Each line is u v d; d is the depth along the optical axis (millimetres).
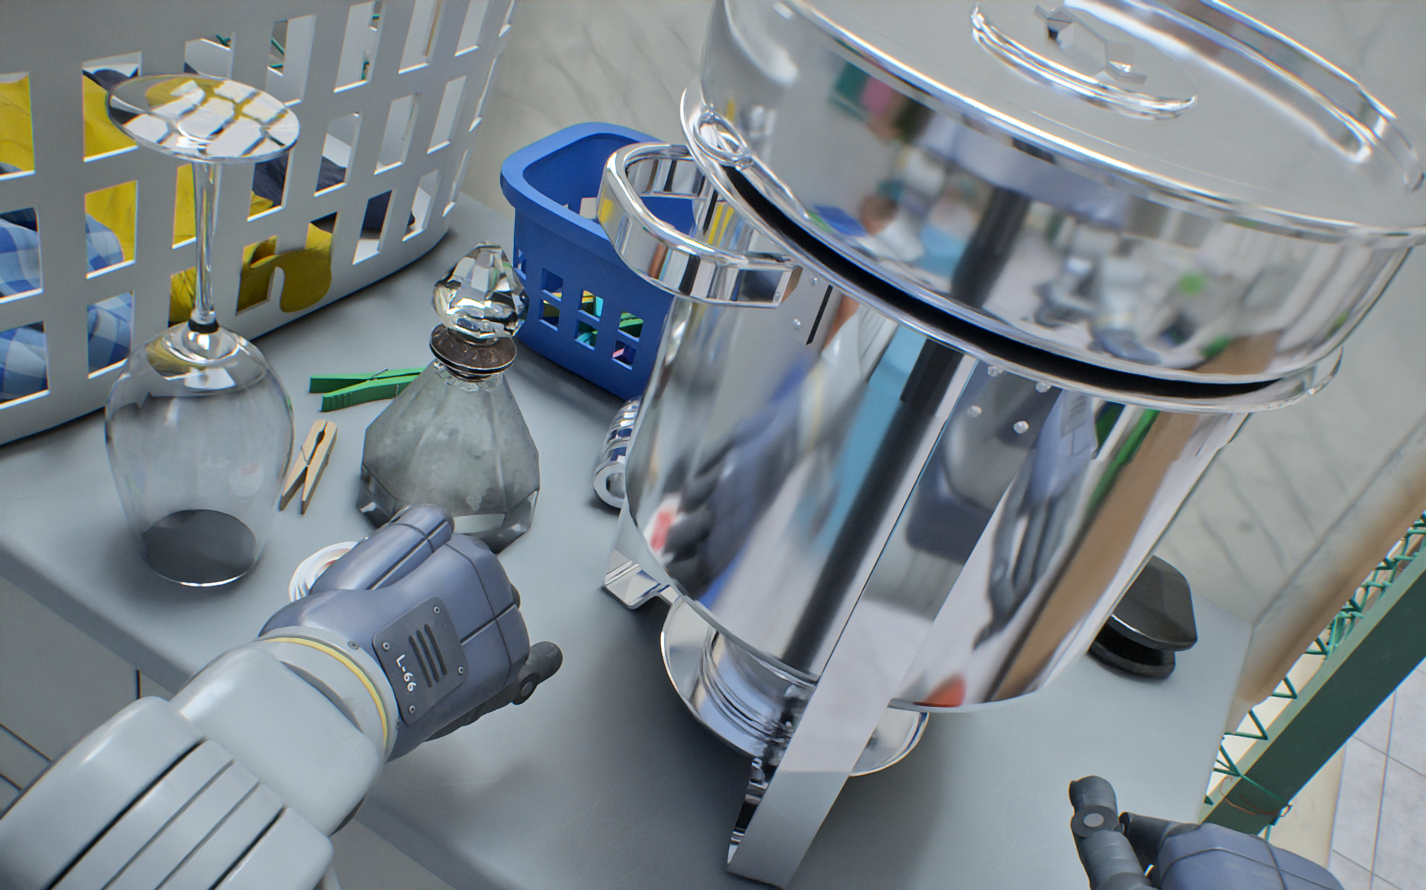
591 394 821
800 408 430
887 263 374
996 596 456
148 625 585
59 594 596
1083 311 361
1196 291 357
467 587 468
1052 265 354
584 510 733
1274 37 499
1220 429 430
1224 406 392
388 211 801
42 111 525
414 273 869
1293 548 891
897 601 452
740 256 399
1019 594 458
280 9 604
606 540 719
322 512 672
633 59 954
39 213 558
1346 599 885
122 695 639
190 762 314
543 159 799
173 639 583
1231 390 403
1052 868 629
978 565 445
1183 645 744
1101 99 404
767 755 597
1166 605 759
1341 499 858
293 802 354
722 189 408
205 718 351
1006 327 371
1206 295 358
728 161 399
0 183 533
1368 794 2248
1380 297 405
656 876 561
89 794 295
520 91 1011
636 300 764
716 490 472
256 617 606
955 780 656
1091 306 360
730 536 475
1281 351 385
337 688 380
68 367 635
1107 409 399
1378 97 465
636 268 407
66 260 589
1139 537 463
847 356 408
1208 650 802
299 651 384
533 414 788
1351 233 346
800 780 521
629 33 943
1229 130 419
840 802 623
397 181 785
